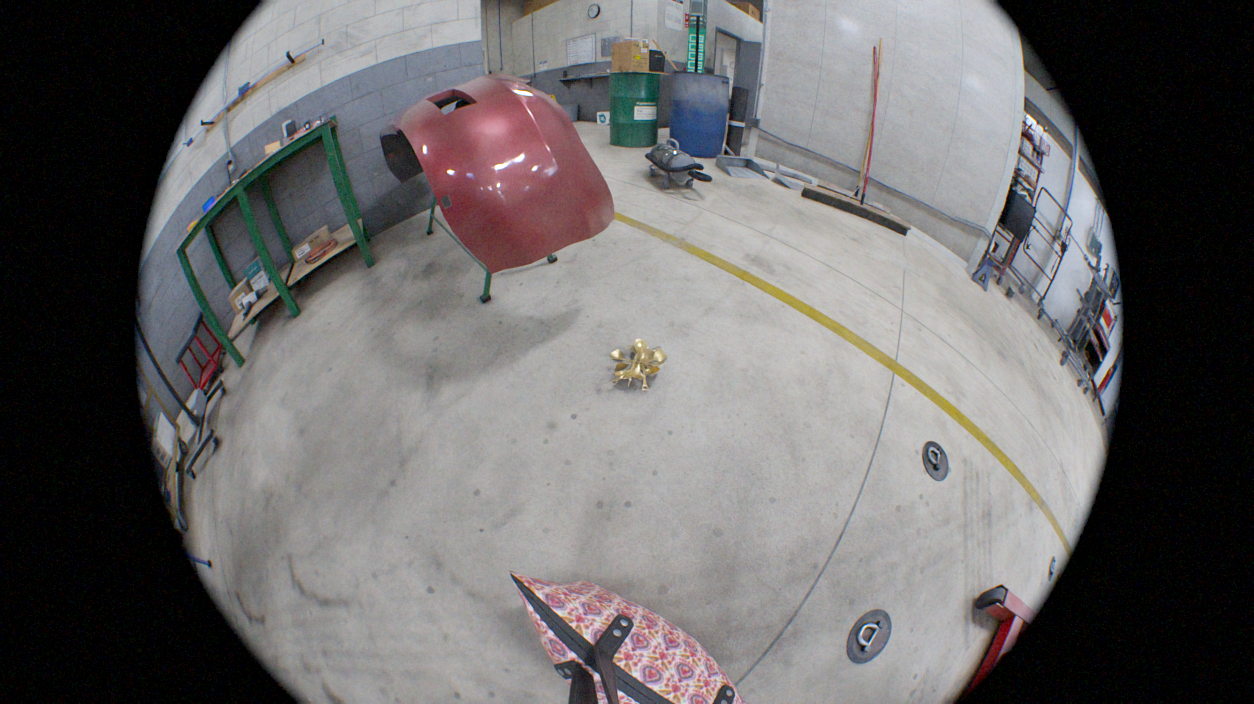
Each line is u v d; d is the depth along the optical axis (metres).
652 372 0.816
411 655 0.278
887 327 1.026
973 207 1.331
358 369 0.835
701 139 2.605
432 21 1.003
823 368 0.878
